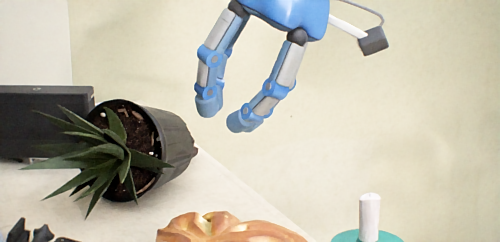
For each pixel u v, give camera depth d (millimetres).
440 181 1604
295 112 1446
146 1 1297
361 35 921
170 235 848
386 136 1530
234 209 998
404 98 1523
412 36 1494
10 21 1213
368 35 919
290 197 1488
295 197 1492
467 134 1599
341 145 1499
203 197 1026
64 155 986
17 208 1003
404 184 1574
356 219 1554
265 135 1436
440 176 1601
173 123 1019
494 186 1658
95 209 999
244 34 1372
